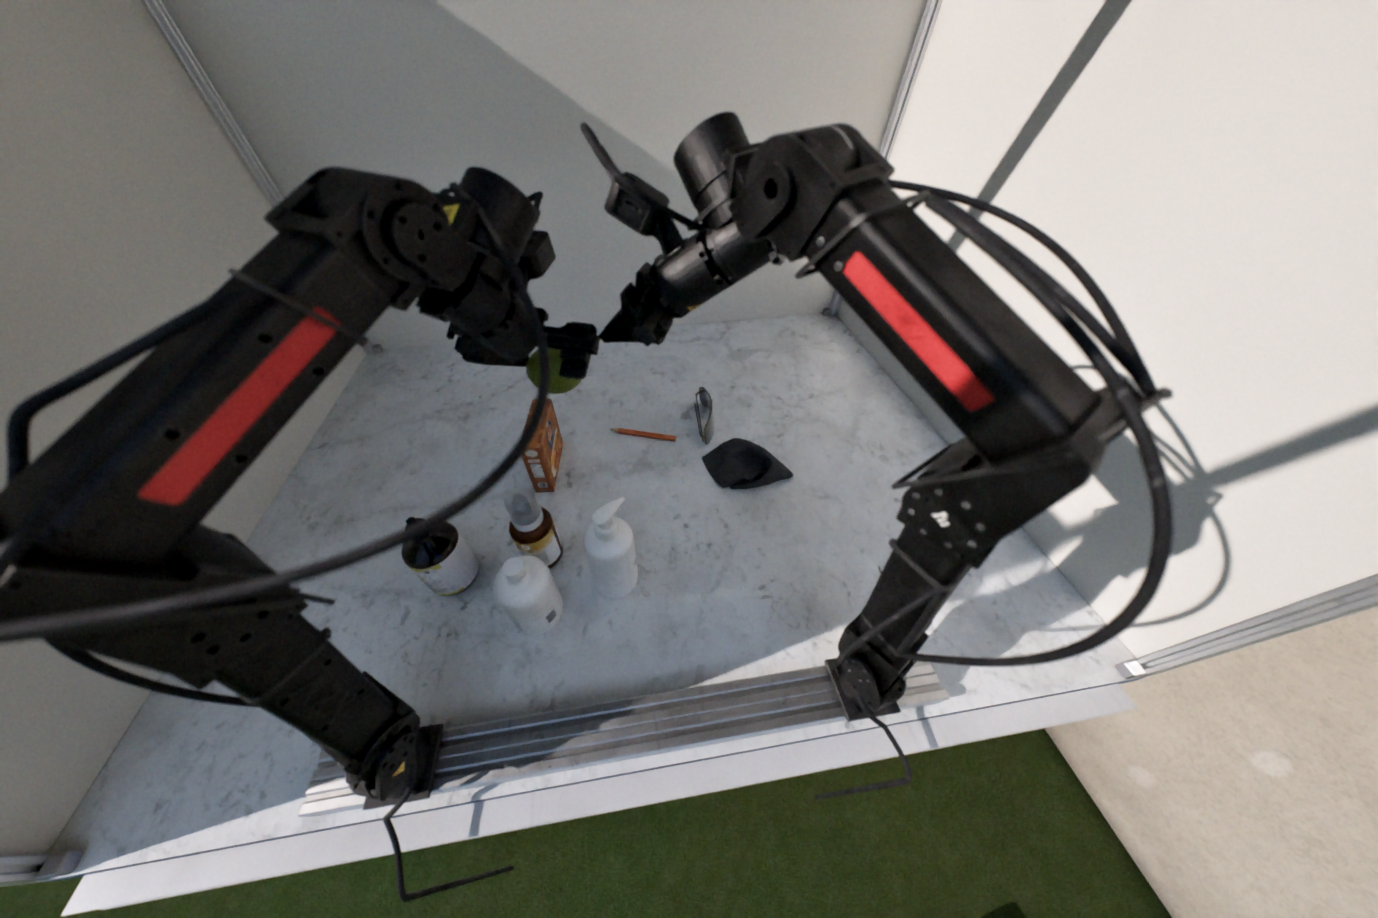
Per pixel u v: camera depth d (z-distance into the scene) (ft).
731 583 2.150
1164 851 3.286
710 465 2.712
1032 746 4.070
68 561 0.570
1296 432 1.368
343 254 0.762
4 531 0.557
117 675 0.909
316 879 3.471
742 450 2.711
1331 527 1.319
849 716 1.638
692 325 3.966
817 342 3.743
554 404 3.163
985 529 0.823
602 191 3.056
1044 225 2.076
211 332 0.609
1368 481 1.245
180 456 0.648
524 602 1.688
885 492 2.556
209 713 1.761
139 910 3.356
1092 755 3.740
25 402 0.608
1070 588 2.119
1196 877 3.105
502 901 3.377
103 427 0.616
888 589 1.205
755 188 0.927
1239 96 1.411
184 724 1.734
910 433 2.916
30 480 0.592
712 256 1.171
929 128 2.717
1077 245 1.941
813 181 0.834
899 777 3.911
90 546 0.591
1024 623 1.999
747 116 2.851
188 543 0.774
